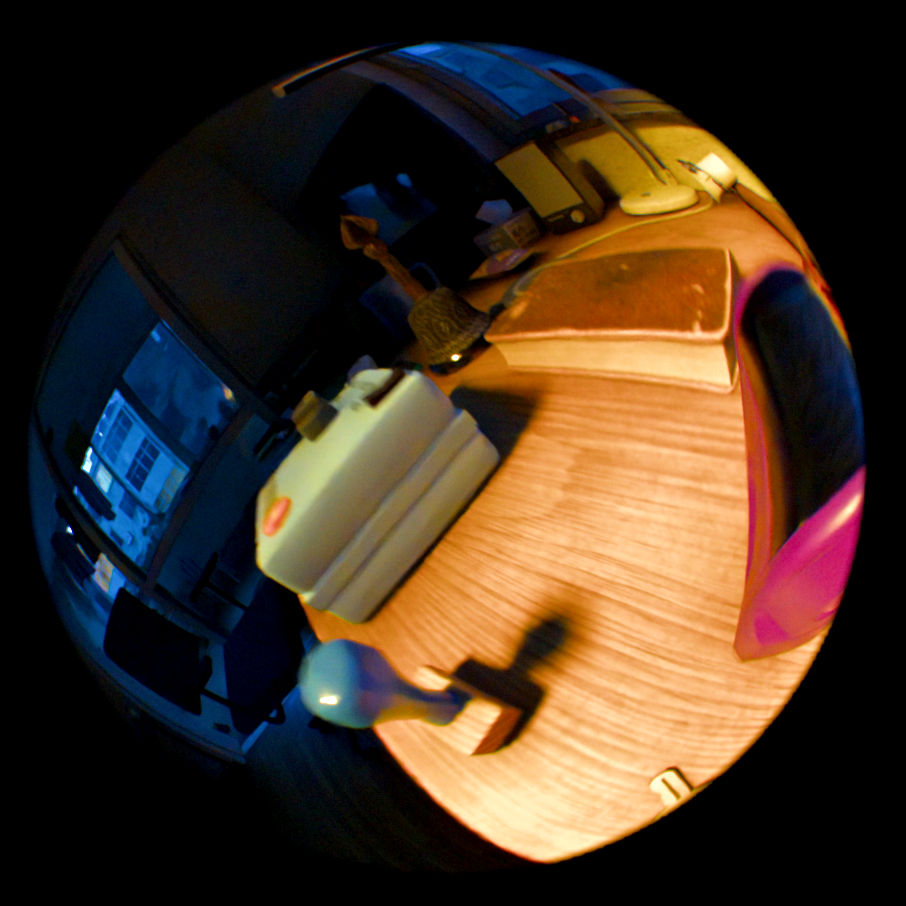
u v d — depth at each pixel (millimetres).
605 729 72
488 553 159
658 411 140
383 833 478
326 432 193
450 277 594
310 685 70
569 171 325
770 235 110
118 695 529
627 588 104
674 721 57
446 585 162
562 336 176
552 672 101
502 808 63
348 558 162
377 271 1057
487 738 81
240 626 934
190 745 770
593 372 183
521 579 137
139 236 598
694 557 91
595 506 136
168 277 782
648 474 126
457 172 394
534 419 199
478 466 183
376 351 564
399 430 159
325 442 182
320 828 514
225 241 885
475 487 187
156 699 889
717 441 108
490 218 465
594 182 408
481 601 143
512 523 161
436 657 136
